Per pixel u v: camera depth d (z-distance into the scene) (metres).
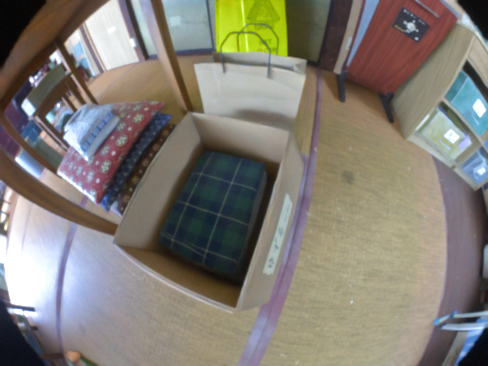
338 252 0.419
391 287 0.346
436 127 0.464
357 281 0.374
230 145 0.420
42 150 0.411
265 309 0.355
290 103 0.348
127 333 0.282
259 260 0.216
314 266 0.405
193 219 0.330
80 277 0.342
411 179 0.526
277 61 0.339
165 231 0.315
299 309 0.351
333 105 0.713
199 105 0.706
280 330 0.325
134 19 0.717
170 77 0.412
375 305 0.328
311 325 0.326
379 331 0.278
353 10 0.454
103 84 1.047
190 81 0.826
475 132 0.255
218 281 0.316
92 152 0.365
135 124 0.439
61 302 0.253
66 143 0.421
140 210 0.273
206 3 0.641
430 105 0.403
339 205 0.484
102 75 1.226
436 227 0.415
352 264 0.399
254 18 0.477
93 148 0.366
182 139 0.353
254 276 0.206
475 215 0.387
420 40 0.238
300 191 0.506
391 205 0.477
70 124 0.333
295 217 0.469
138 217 0.270
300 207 0.484
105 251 0.407
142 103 0.487
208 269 0.402
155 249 0.344
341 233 0.444
